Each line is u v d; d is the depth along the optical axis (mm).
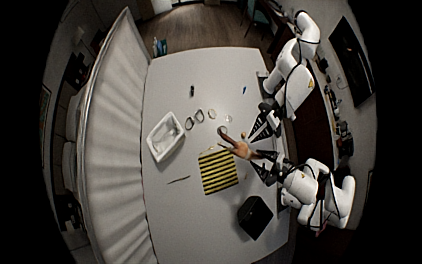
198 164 708
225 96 822
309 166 223
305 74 181
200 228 604
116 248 217
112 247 197
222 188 671
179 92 824
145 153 711
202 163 707
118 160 450
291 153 1426
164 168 694
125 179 481
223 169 700
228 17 2155
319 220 210
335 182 650
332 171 778
